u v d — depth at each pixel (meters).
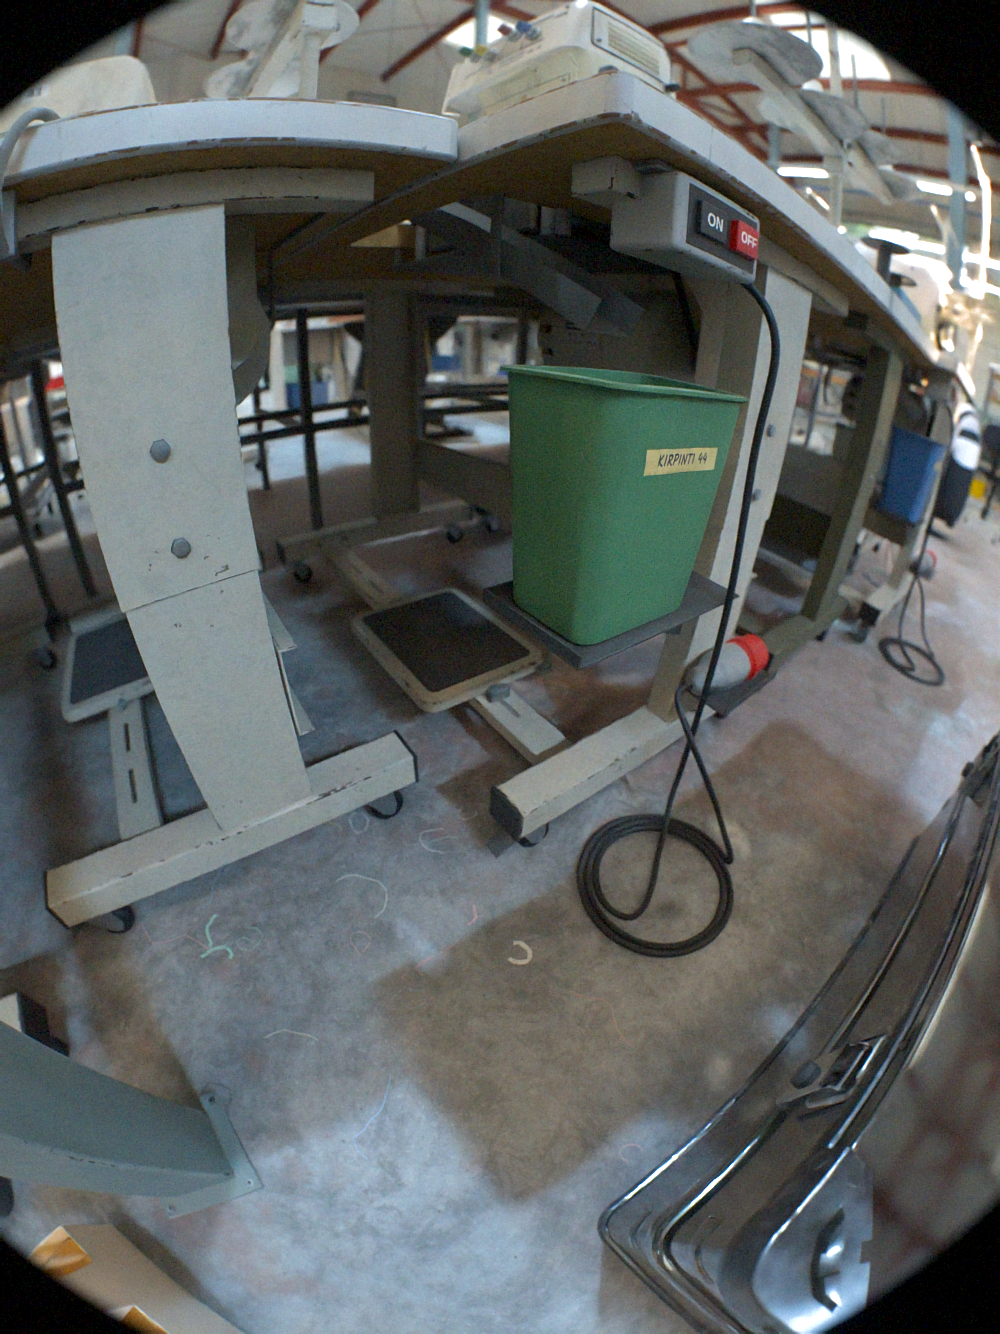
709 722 0.895
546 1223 0.301
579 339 0.646
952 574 1.732
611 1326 0.197
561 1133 0.381
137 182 0.184
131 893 0.476
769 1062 0.410
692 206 0.234
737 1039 0.449
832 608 1.034
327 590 1.253
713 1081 0.412
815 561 1.292
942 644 1.191
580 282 0.390
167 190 0.200
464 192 0.336
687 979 0.518
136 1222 0.234
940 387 0.738
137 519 0.323
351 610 1.174
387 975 0.525
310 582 1.288
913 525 0.924
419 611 0.950
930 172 2.819
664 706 0.699
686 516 0.409
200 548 0.367
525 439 0.380
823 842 0.669
